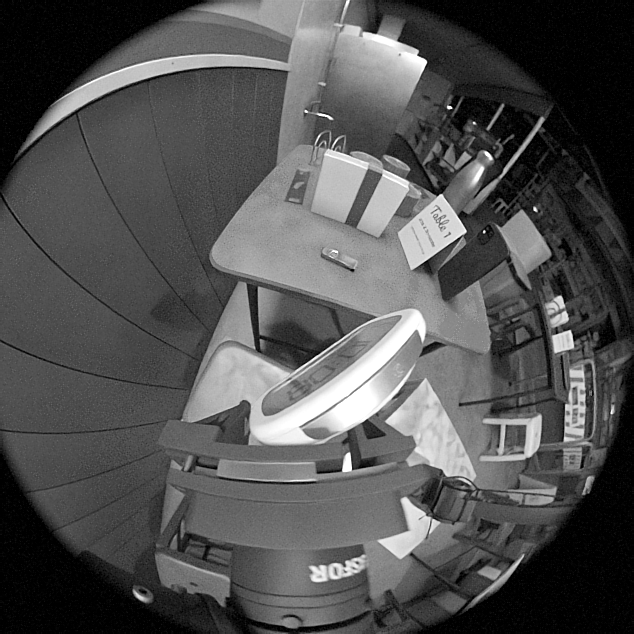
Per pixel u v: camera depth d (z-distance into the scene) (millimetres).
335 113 992
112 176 158
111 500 197
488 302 1346
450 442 387
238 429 98
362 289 288
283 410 89
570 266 1482
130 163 178
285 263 282
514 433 766
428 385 442
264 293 1056
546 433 995
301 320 1033
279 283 268
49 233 85
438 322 293
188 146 289
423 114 2840
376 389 83
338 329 1049
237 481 53
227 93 257
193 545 432
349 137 1173
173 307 522
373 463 85
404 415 403
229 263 267
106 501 175
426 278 328
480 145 1336
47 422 90
